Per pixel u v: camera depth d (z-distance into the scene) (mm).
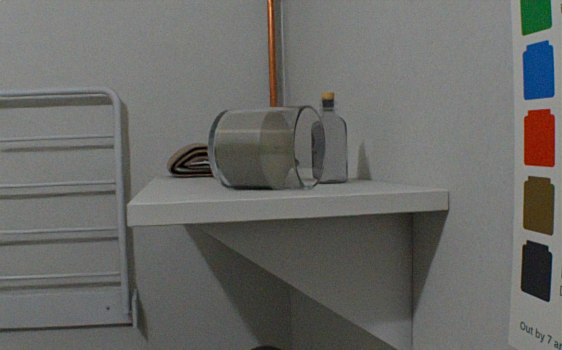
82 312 1017
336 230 498
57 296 1006
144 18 1026
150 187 599
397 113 541
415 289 513
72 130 1009
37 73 990
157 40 1033
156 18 1030
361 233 503
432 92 463
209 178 795
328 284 499
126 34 1020
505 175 361
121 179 995
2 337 999
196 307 1074
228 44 1061
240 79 1070
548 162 312
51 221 1010
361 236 504
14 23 975
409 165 518
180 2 1038
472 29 392
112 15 1013
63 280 1019
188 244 1065
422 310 499
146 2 1025
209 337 1083
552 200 309
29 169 996
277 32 1080
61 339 1023
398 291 514
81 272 1026
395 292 514
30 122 992
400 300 515
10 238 995
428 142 476
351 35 668
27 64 985
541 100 315
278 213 413
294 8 971
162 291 1059
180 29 1041
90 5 1003
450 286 444
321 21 800
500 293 370
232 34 1062
